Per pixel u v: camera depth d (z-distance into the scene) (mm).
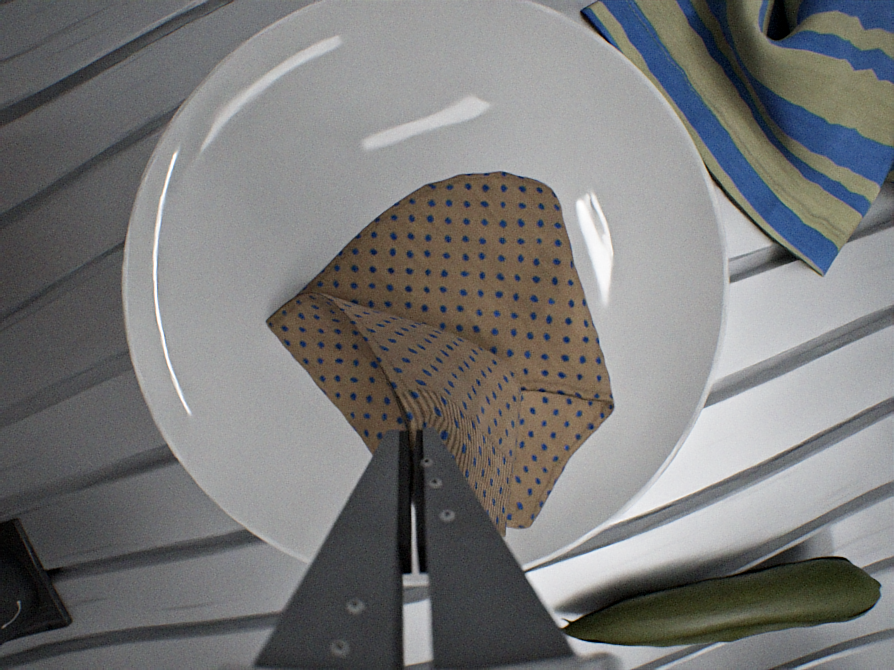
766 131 180
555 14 166
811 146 166
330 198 197
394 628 66
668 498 219
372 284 199
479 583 73
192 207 194
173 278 198
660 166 183
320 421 211
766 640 232
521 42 178
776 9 160
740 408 211
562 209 195
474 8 171
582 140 190
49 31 191
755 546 222
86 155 201
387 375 122
